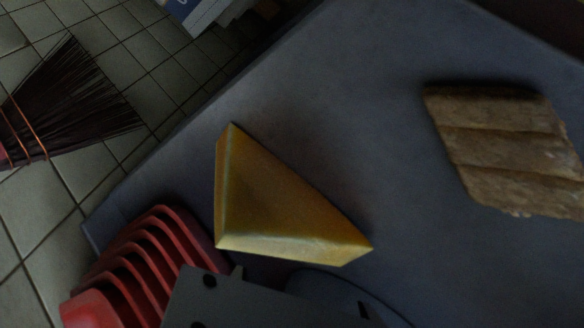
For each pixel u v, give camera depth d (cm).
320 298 27.8
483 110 18.4
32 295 44.3
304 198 26.8
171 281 33.4
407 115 21.9
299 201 26.5
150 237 35.1
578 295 19.8
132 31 83.6
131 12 88.8
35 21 75.4
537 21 19.2
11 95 55.7
